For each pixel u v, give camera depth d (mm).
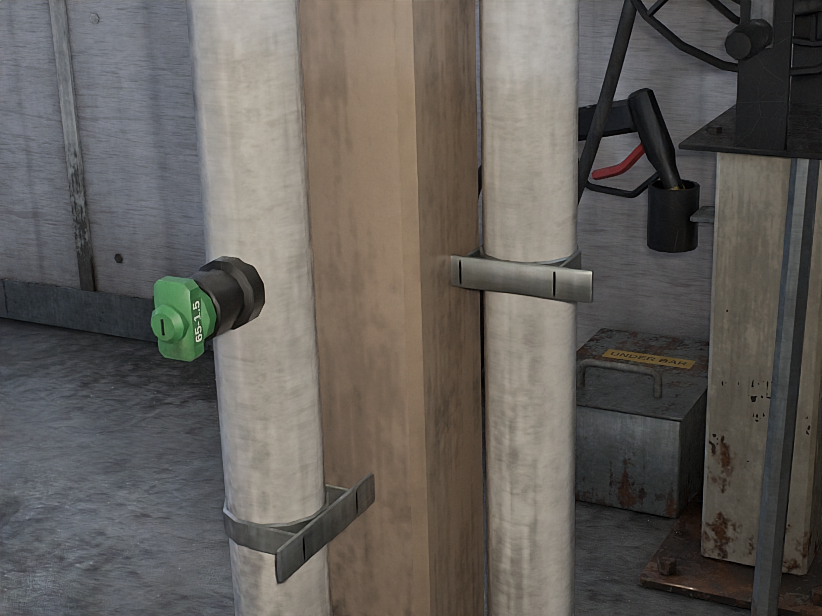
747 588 1533
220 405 650
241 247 608
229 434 645
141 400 2132
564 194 683
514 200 680
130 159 2287
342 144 660
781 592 1522
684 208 1524
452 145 684
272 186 601
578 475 1758
